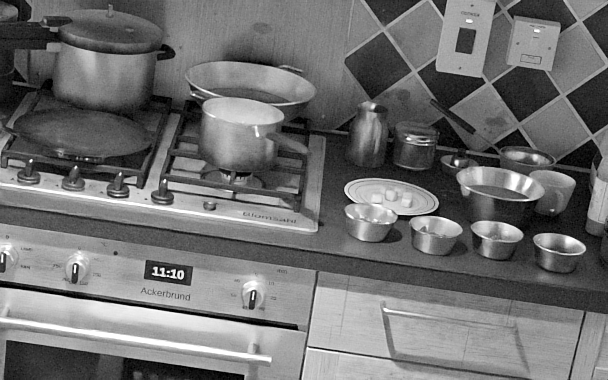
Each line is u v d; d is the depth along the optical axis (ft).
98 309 9.299
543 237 9.387
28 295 9.278
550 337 9.270
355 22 10.522
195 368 9.441
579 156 10.853
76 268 9.068
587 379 9.375
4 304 9.308
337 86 10.700
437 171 10.466
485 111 10.745
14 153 9.327
